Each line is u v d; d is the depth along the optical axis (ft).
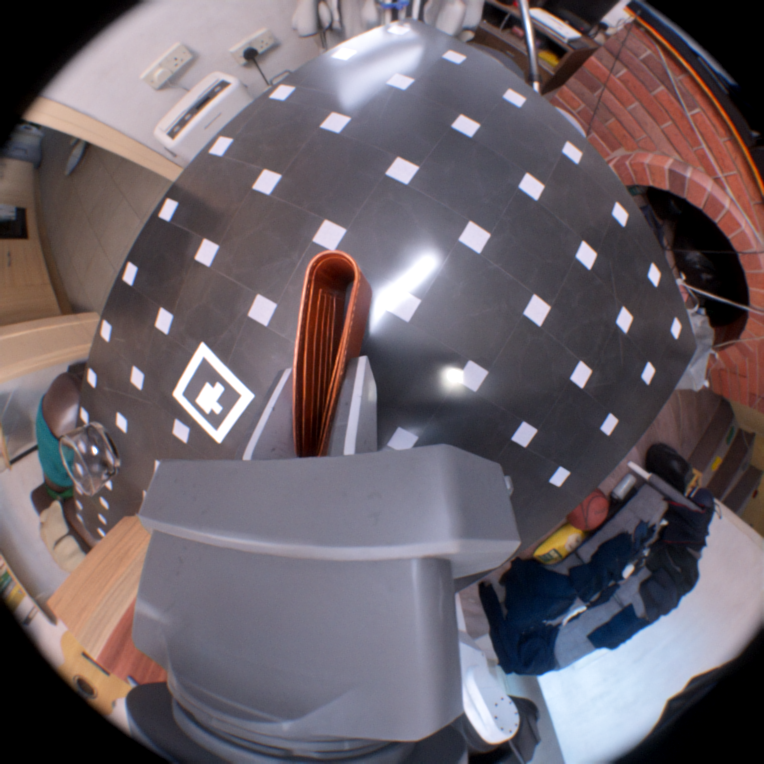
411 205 0.571
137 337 0.616
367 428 0.321
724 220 1.000
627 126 1.436
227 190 0.540
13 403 1.096
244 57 1.193
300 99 0.480
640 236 0.576
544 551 3.892
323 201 0.563
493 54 1.373
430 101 0.495
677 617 1.655
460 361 0.656
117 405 0.664
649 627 2.069
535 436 0.709
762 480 2.138
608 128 1.704
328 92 0.478
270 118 0.491
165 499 0.181
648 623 2.068
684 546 2.315
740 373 1.915
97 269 2.810
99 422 0.679
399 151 0.536
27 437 1.498
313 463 0.199
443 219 0.580
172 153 1.529
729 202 0.831
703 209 1.209
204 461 0.213
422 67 0.457
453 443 0.705
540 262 0.604
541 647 2.704
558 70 1.593
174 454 0.705
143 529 0.664
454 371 0.662
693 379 2.224
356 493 0.175
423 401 0.677
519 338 0.647
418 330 0.638
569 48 1.085
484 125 0.513
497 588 4.471
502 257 0.601
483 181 0.556
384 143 0.529
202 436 0.690
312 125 0.507
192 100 1.184
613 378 0.678
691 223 2.328
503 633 2.974
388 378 0.662
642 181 1.778
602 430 0.717
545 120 0.498
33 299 1.755
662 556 2.757
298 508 0.171
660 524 2.662
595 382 0.679
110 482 0.745
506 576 4.170
